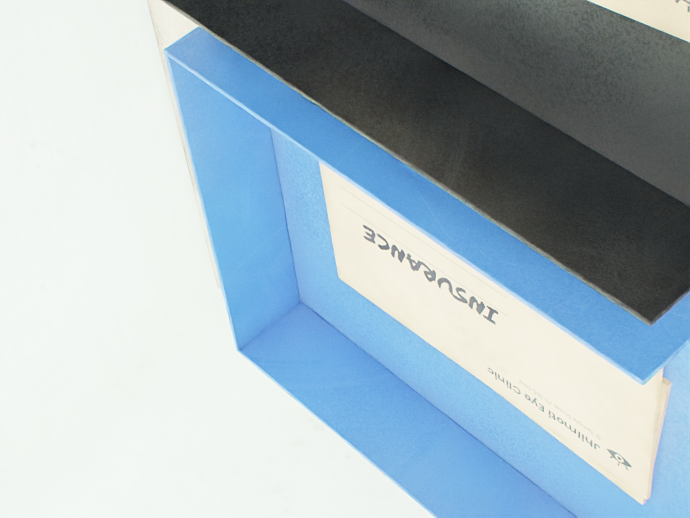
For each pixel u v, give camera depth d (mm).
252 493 949
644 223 547
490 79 601
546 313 572
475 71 606
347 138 649
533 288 581
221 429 985
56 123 839
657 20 497
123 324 991
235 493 950
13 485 974
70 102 837
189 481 960
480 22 582
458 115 596
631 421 672
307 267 876
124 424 997
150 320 1010
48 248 893
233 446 974
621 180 562
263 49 637
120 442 987
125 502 955
